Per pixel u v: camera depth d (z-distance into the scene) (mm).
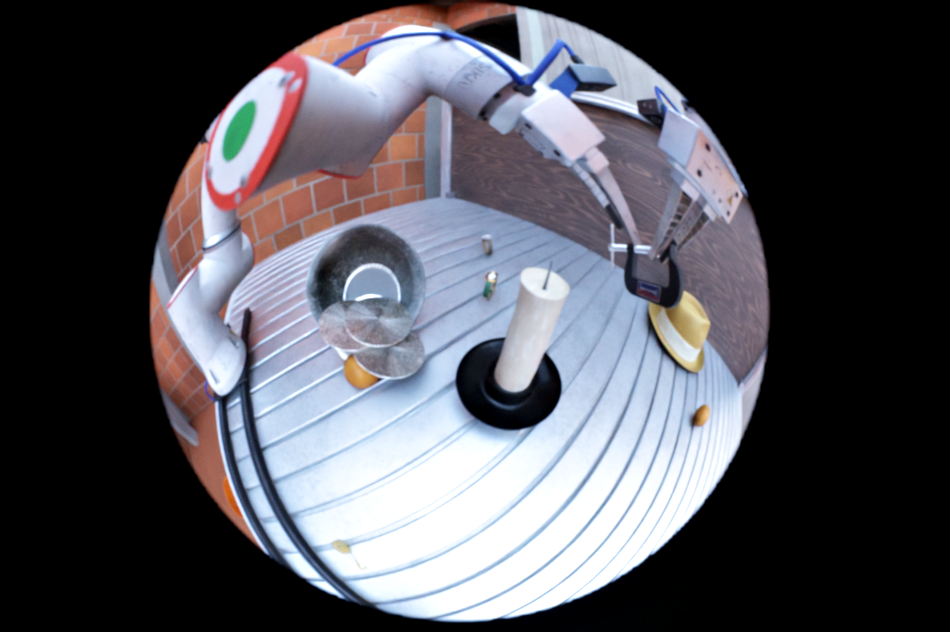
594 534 93
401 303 370
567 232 711
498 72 67
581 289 474
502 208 893
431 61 63
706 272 282
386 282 361
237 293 441
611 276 540
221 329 187
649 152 282
